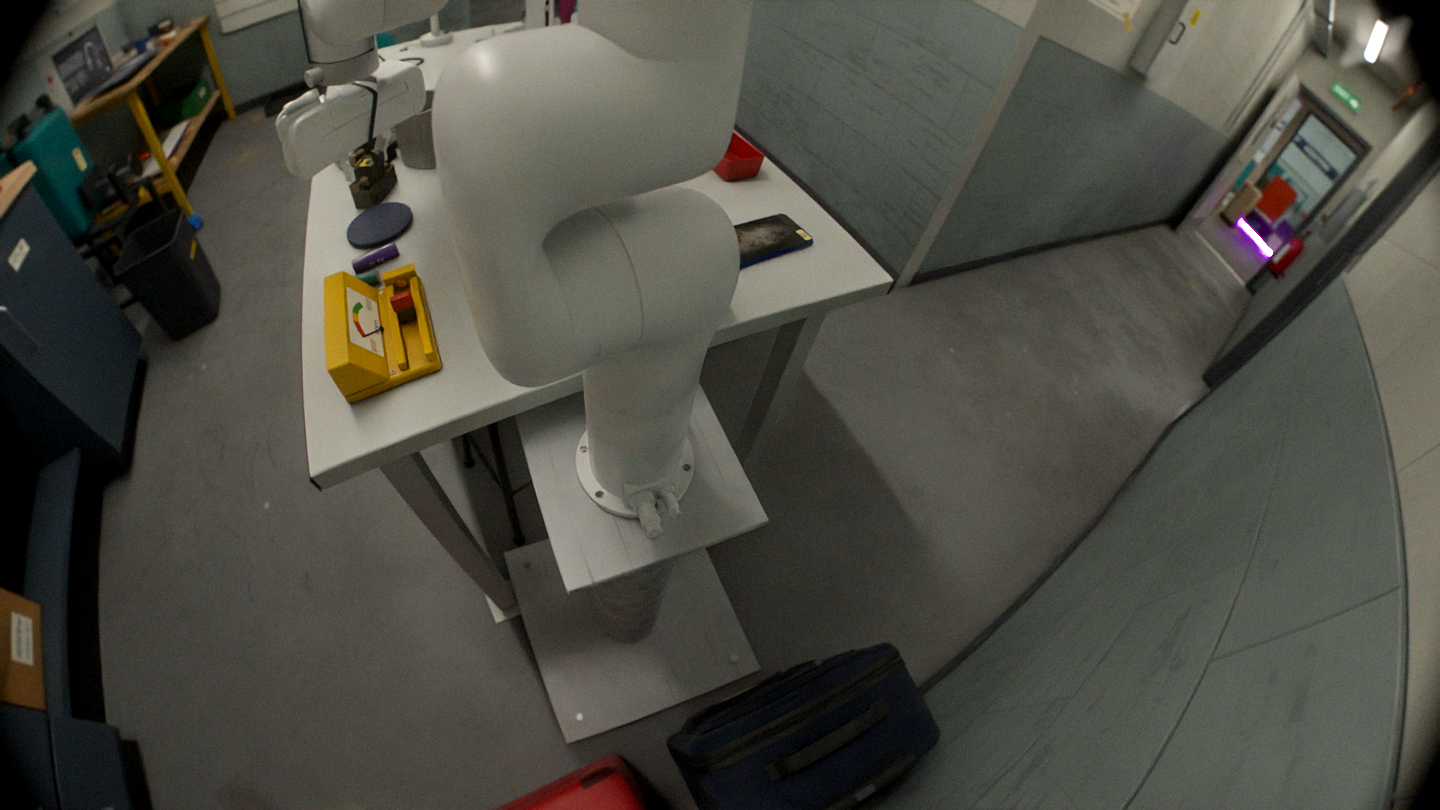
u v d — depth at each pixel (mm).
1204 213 3591
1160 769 279
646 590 741
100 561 853
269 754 792
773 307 608
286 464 1186
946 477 1537
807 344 818
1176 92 1701
